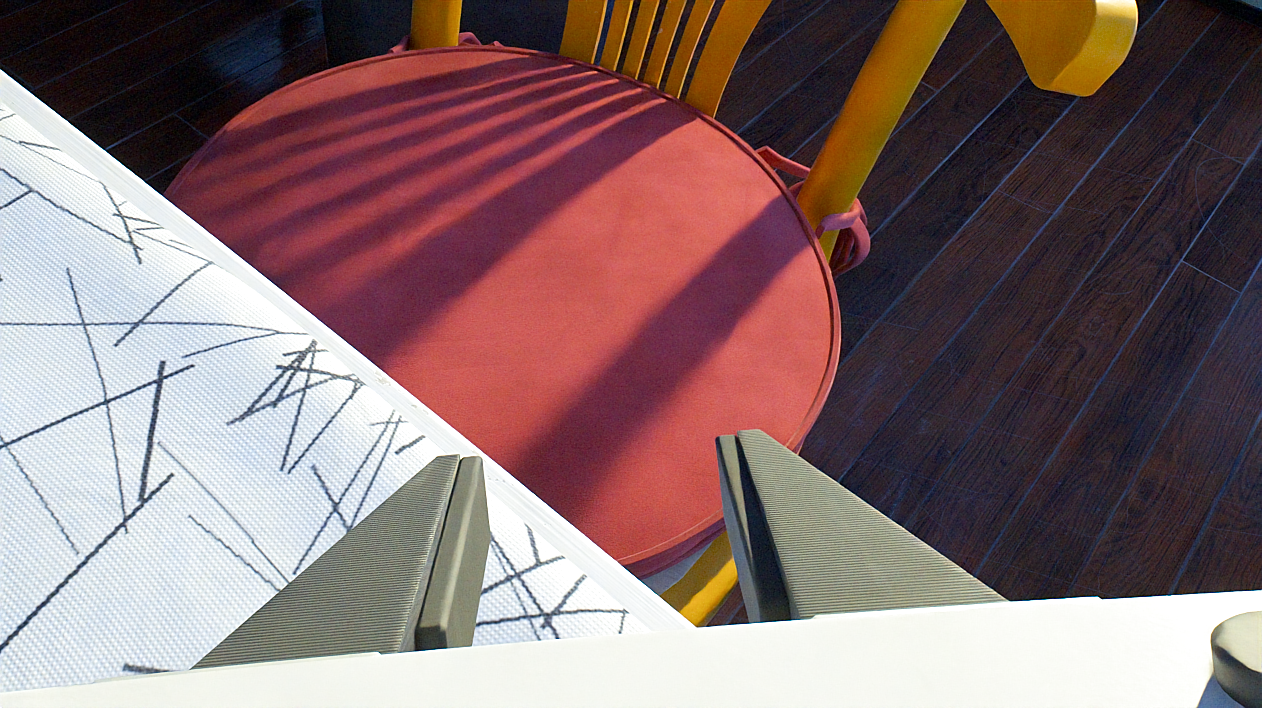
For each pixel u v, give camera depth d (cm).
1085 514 117.9
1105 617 5.7
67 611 31.7
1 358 36.8
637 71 89.1
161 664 31.0
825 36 167.2
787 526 9.3
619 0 85.5
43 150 42.8
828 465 118.4
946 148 153.3
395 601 8.6
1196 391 130.0
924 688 5.3
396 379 66.0
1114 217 147.6
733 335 70.7
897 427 122.4
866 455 119.7
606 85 86.7
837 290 134.4
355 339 67.5
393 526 9.9
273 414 36.2
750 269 74.7
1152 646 5.4
